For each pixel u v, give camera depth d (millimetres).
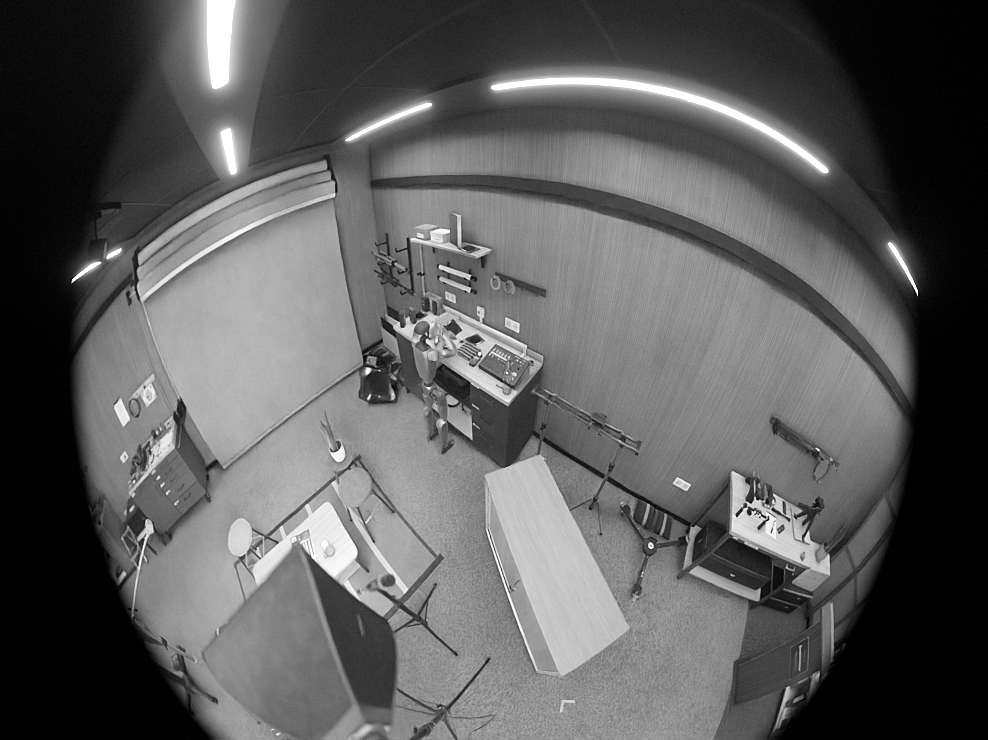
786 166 579
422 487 2449
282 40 294
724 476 1578
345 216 3066
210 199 1409
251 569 1364
